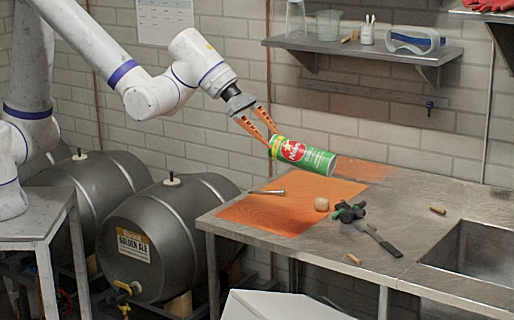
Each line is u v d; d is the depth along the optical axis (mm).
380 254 1988
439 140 2282
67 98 3338
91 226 2731
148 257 2458
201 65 1962
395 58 2071
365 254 1991
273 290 2799
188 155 2973
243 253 2949
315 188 2444
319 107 2519
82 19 1942
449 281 1837
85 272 2593
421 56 2039
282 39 2335
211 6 2673
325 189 2433
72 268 2844
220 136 2837
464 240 2200
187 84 2009
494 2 1845
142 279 2515
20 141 2271
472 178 2252
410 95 2291
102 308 2745
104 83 3153
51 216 2258
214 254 2287
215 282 2321
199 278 2531
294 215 2245
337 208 2272
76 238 2529
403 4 2220
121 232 2507
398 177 2395
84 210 2711
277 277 2875
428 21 2188
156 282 2473
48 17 1953
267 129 2686
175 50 1981
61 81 3328
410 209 2262
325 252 2011
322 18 2407
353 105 2434
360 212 2179
